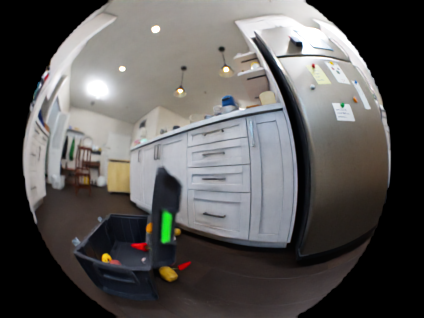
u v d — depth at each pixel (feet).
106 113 9.977
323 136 0.978
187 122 14.506
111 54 3.304
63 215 1.138
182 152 2.934
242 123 2.161
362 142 0.479
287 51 1.204
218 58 5.546
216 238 2.435
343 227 0.512
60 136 3.779
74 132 6.591
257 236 1.687
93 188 6.783
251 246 1.936
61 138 3.920
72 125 6.245
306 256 0.844
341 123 0.770
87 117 8.050
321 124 0.994
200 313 0.342
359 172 0.512
